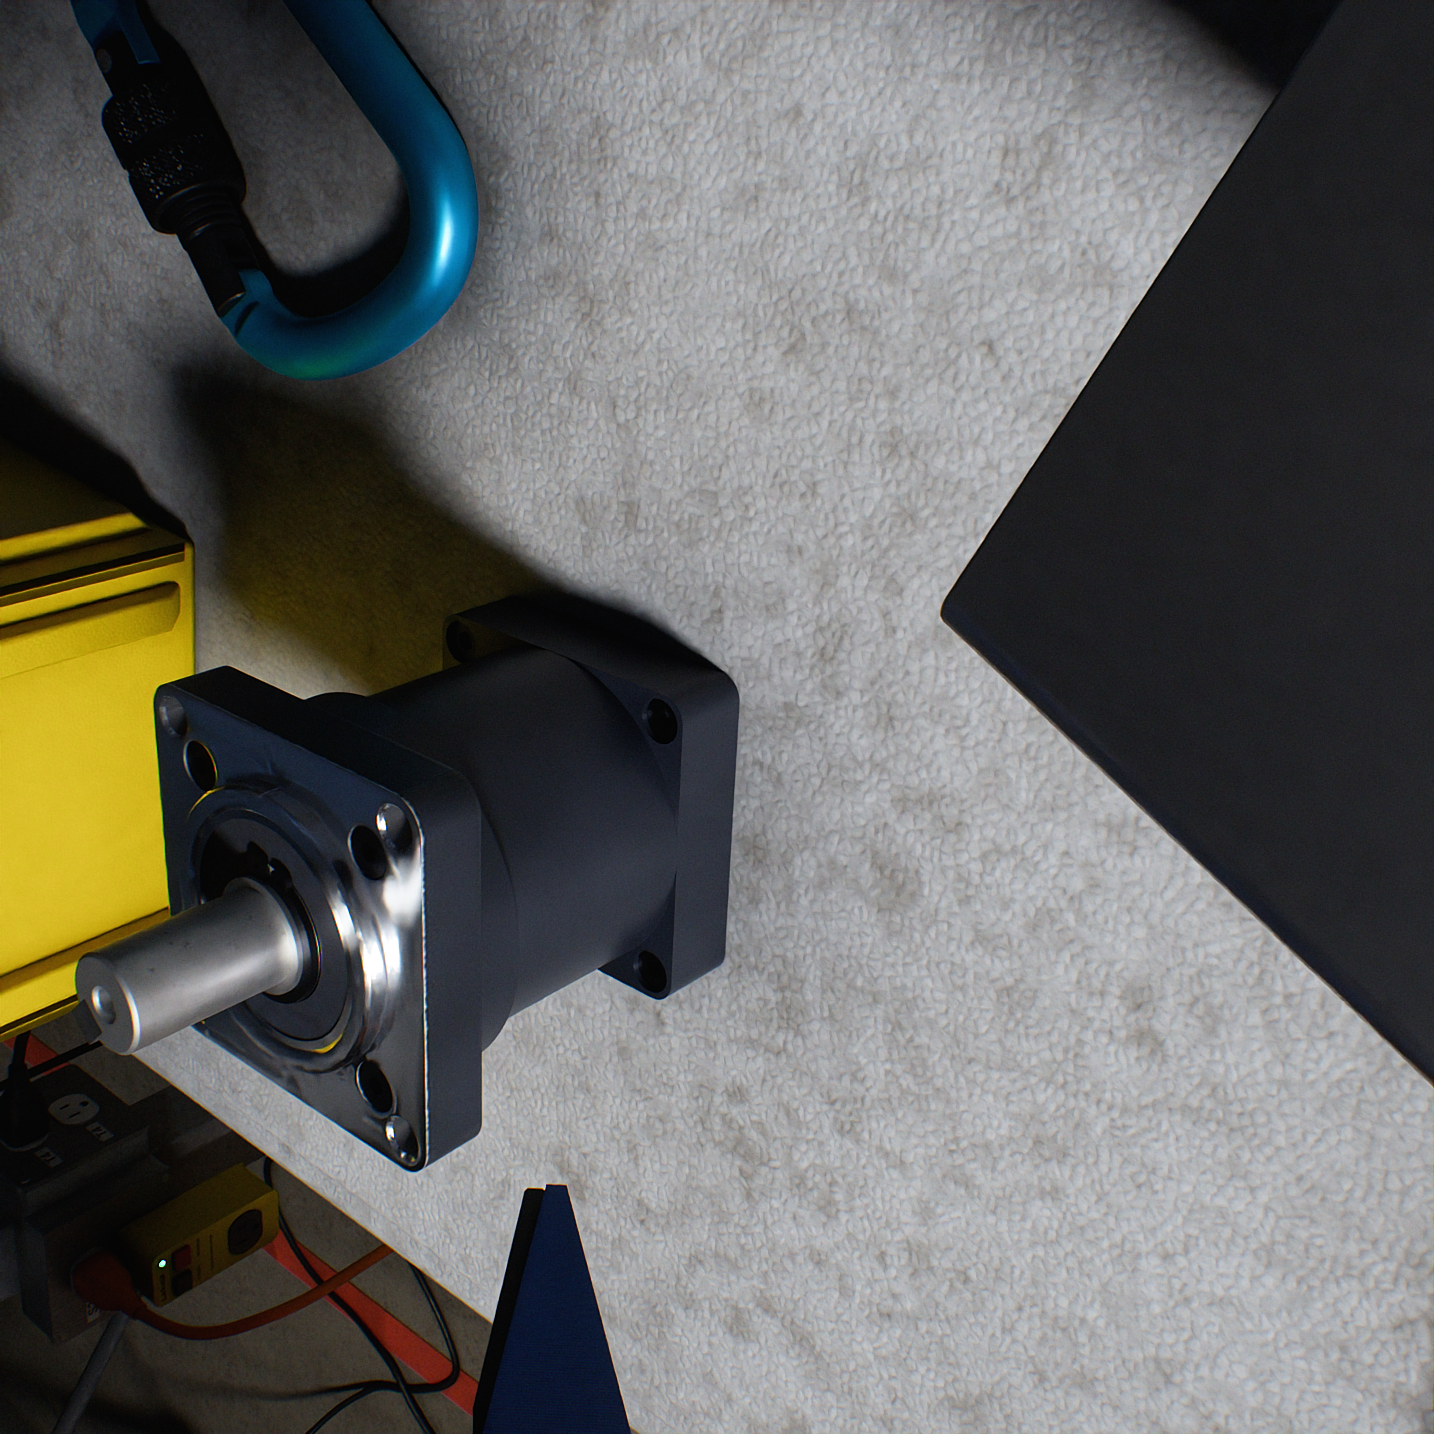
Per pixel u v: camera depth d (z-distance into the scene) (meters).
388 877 0.226
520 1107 0.333
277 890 0.237
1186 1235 0.242
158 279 0.337
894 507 0.241
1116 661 0.088
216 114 0.312
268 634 0.345
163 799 0.257
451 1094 0.238
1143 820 0.228
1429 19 0.071
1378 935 0.083
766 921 0.278
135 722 0.355
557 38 0.257
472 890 0.230
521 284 0.275
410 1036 0.233
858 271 0.234
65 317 0.361
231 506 0.341
